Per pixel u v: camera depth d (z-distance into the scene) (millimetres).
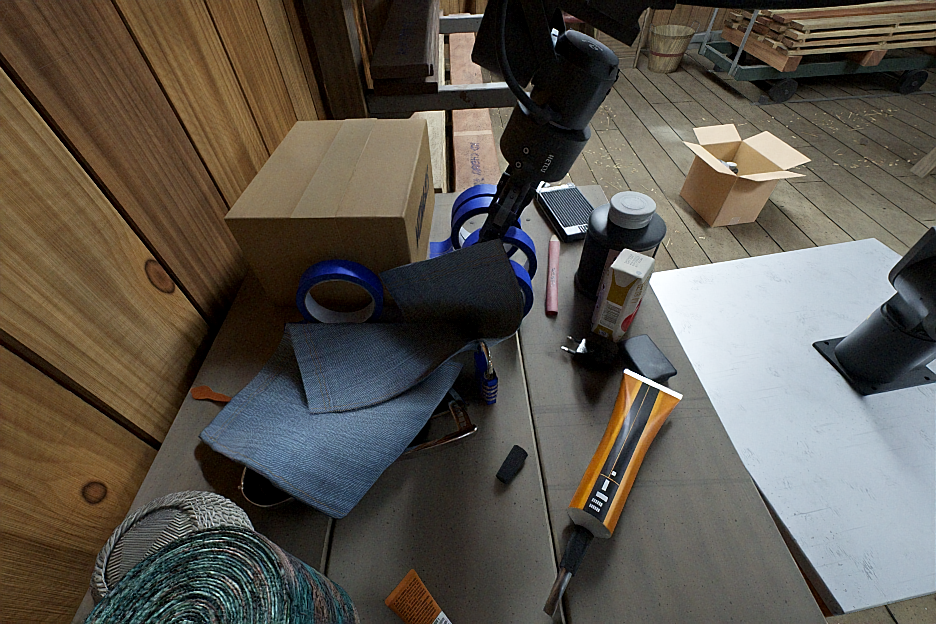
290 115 829
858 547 375
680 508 354
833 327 549
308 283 438
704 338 543
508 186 384
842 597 350
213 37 578
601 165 2453
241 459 361
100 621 192
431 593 318
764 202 1930
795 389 487
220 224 568
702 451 388
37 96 333
